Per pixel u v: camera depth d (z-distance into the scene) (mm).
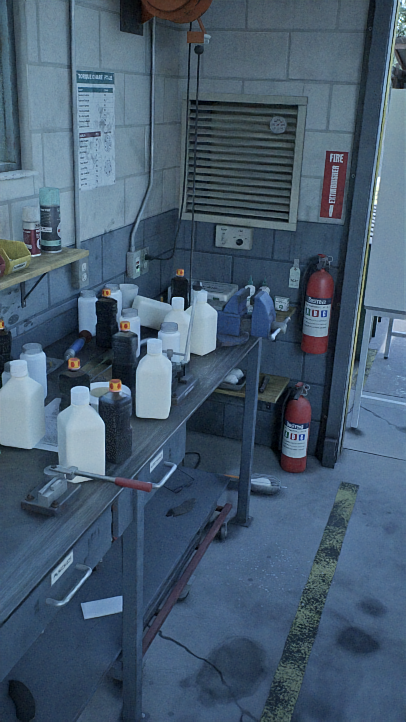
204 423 3812
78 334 2599
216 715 2097
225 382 3387
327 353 3430
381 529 3040
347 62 2967
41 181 2308
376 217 3499
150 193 3149
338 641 2403
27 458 1719
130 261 3012
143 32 2830
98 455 1611
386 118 11580
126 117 2808
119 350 2089
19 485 1602
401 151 3354
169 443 1955
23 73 2156
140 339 2574
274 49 3053
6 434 1748
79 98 2441
